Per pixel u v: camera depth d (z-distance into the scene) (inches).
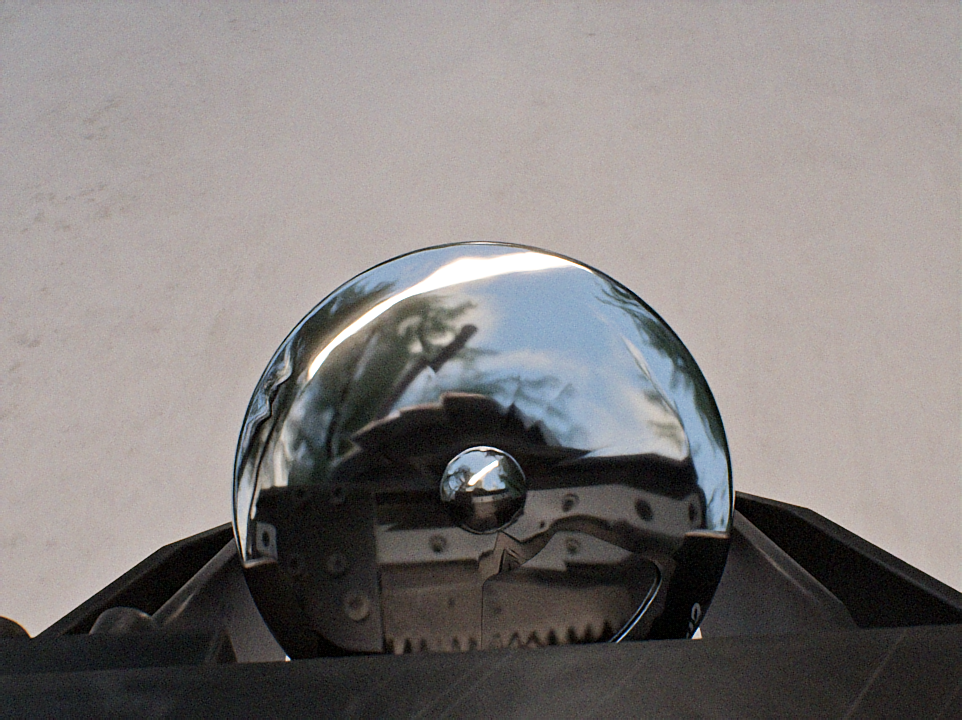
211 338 12.56
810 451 10.48
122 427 11.42
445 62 18.31
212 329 12.70
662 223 13.88
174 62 19.07
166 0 21.59
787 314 12.21
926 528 9.63
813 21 18.65
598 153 15.45
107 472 10.89
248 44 19.50
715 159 15.09
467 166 15.40
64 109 17.82
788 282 12.69
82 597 9.64
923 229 13.38
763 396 11.15
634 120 16.18
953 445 10.41
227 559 3.26
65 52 19.77
